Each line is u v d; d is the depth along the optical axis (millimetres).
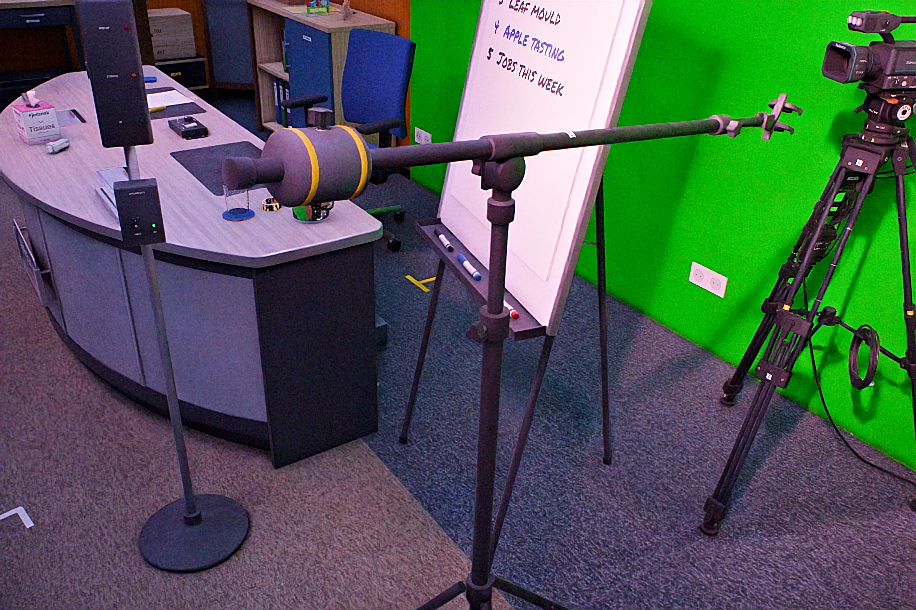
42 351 3122
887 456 2704
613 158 3434
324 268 2347
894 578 2235
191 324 2427
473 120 2166
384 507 2423
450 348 3226
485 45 2108
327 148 824
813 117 2627
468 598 1478
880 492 2545
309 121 834
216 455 2611
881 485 2575
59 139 2987
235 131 3147
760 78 2753
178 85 3745
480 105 2129
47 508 2380
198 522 2270
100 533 2299
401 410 2853
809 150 2668
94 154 2862
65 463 2556
